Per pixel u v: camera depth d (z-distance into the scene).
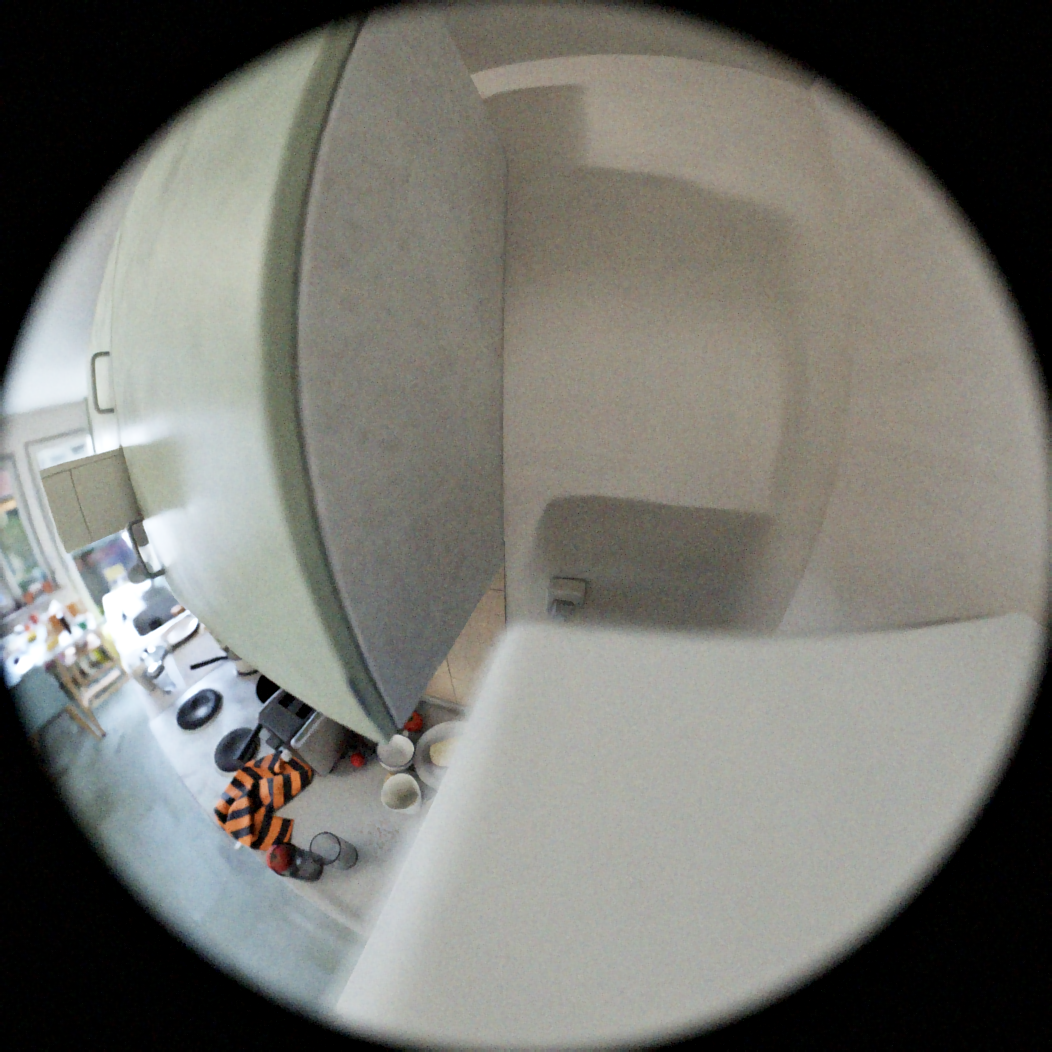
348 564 0.144
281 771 0.416
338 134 0.050
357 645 0.157
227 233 0.056
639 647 0.072
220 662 0.667
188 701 0.473
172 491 0.142
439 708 0.702
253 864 0.440
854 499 0.262
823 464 0.302
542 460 0.411
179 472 0.127
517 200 0.266
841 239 0.159
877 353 0.184
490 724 0.052
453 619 0.295
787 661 0.059
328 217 0.075
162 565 0.248
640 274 0.282
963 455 0.091
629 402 0.353
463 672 0.628
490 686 0.064
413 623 0.216
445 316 0.203
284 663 0.171
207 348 0.081
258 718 0.406
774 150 0.126
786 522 0.350
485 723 0.053
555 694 0.059
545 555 0.467
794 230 0.185
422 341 0.181
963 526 0.095
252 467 0.098
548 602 0.452
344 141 0.056
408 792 0.453
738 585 0.406
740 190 0.184
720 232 0.225
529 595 0.504
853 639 0.059
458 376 0.247
